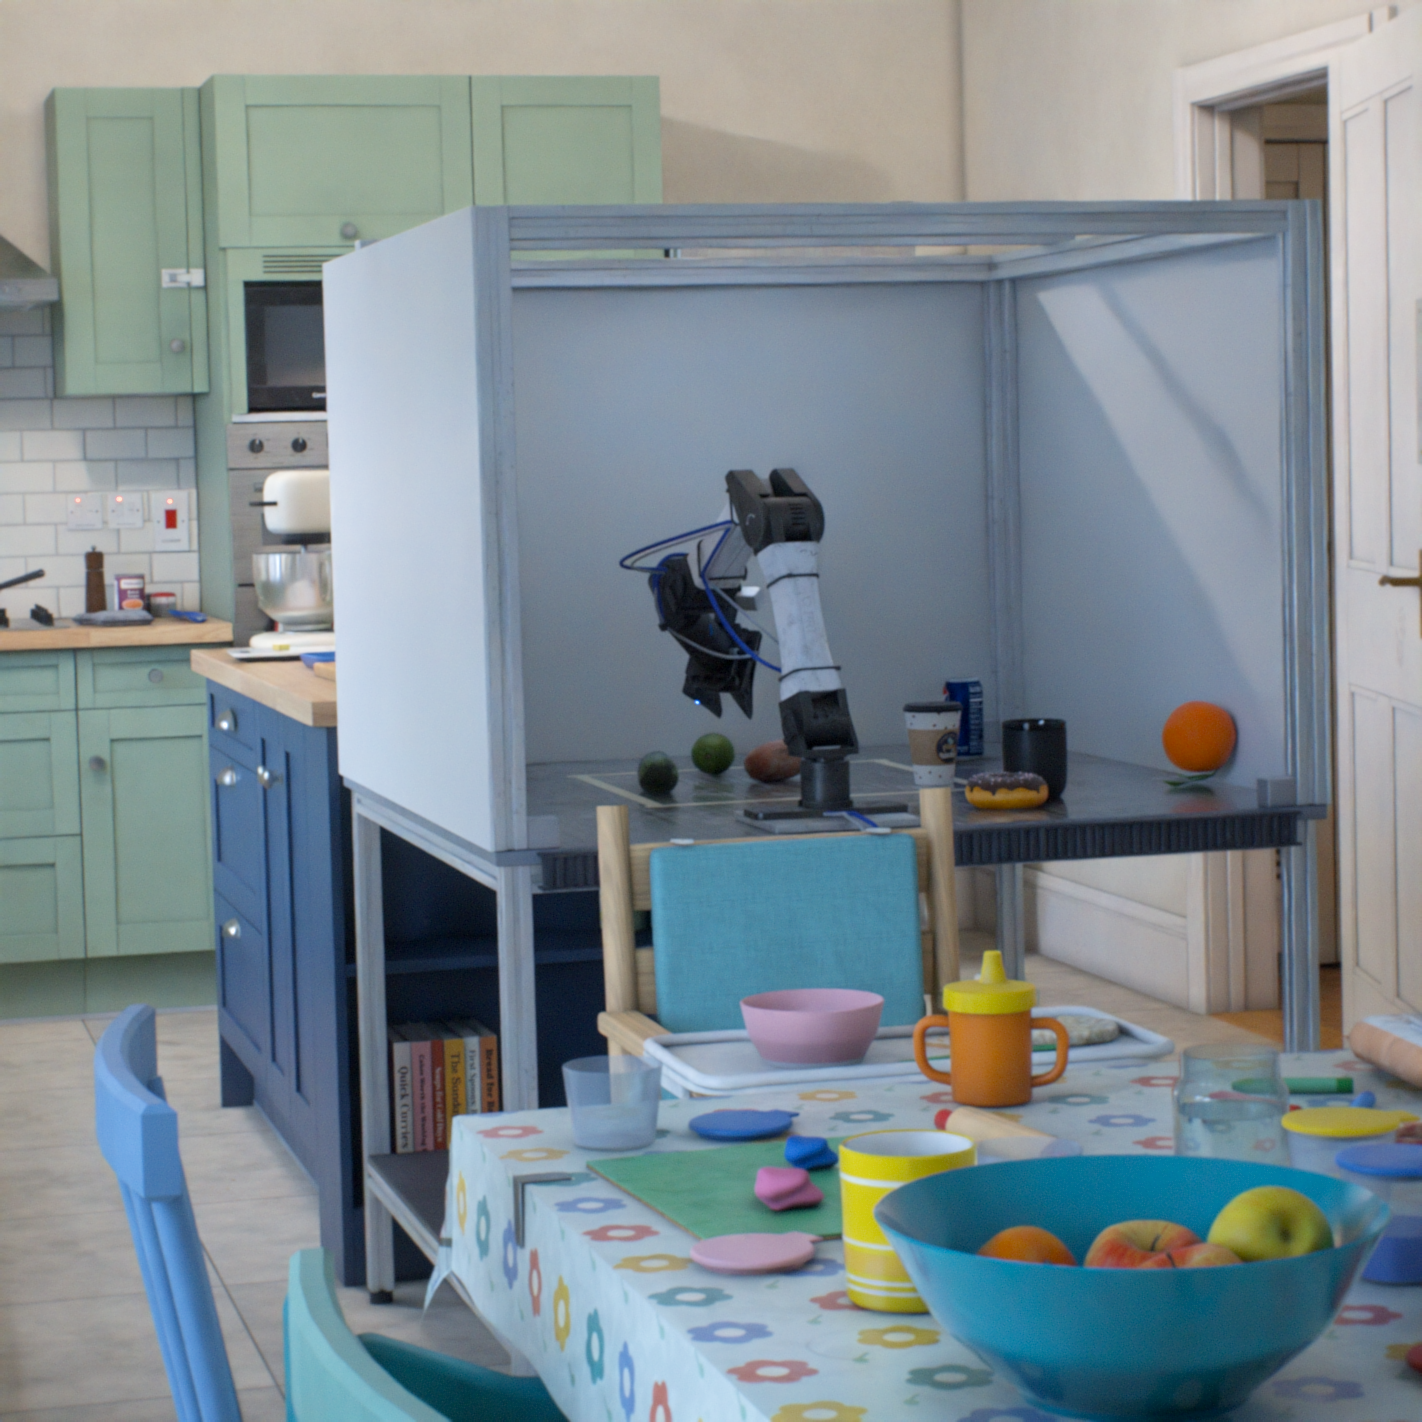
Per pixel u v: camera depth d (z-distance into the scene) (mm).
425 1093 5249
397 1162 5023
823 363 5250
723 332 5206
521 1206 2423
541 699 5162
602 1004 5526
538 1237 2364
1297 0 6846
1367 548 6281
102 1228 5669
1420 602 5776
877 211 4095
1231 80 7132
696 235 4038
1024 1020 2644
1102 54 7862
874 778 4787
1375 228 6097
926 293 5288
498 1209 2502
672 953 3236
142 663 7774
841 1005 2946
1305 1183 1914
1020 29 8372
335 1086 5217
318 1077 5391
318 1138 5419
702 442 5207
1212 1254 1790
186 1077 7050
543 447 5142
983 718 5035
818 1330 1987
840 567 5275
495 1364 4749
